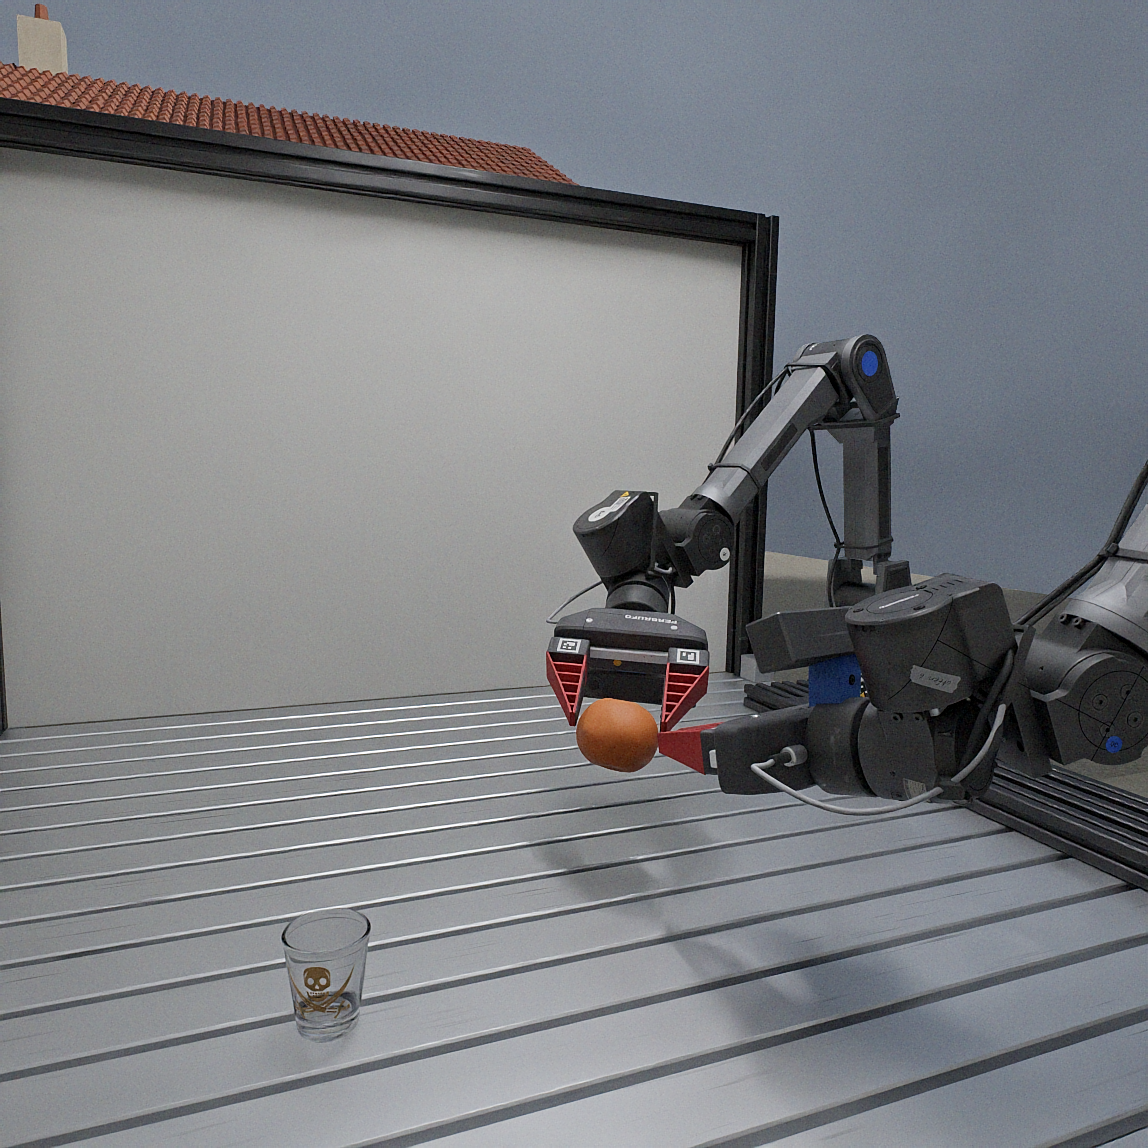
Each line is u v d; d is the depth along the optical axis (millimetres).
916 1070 446
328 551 1116
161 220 1003
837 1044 466
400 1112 411
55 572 1003
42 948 546
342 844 714
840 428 950
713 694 1218
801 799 436
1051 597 500
